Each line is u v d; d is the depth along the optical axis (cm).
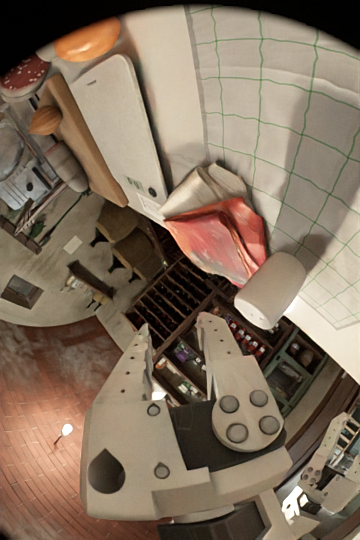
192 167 15.2
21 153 28.1
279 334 227.8
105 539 33.5
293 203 11.0
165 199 21.4
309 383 168.9
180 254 270.0
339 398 117.5
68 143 22.9
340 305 14.7
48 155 22.5
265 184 11.4
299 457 105.2
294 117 5.3
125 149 16.1
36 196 37.8
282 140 7.2
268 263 16.2
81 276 198.2
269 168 9.8
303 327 24.5
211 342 8.8
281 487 95.8
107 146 17.5
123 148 16.1
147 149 14.0
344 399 116.1
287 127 6.2
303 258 14.7
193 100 7.6
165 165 17.5
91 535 30.8
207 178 14.2
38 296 166.2
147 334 9.7
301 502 8.7
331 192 7.7
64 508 39.6
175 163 16.1
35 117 9.4
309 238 12.4
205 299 229.4
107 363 223.1
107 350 238.7
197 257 27.9
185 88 6.7
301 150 7.0
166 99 8.3
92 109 10.7
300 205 10.7
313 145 6.1
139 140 13.2
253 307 14.8
